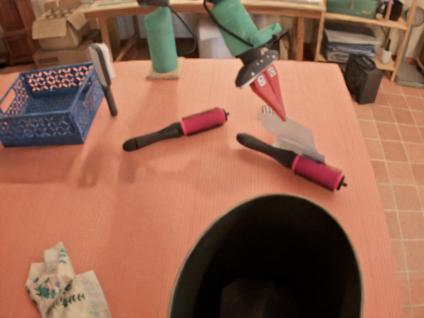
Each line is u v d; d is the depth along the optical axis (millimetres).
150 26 930
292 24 2637
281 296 478
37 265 618
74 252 647
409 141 2053
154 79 1070
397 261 1472
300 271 448
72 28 2285
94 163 824
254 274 497
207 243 363
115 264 628
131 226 691
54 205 734
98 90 983
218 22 567
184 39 3029
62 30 2209
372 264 594
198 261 359
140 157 830
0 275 597
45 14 2371
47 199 747
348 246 330
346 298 323
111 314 553
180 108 956
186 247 653
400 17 2282
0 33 3123
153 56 1021
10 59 3311
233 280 488
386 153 1988
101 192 758
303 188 739
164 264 628
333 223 352
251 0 1907
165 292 586
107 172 801
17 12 2627
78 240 667
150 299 577
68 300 560
